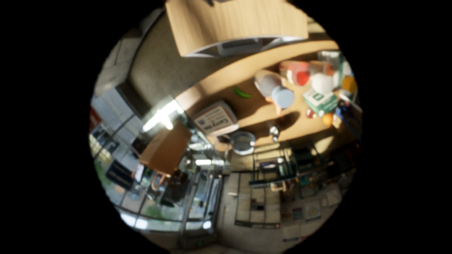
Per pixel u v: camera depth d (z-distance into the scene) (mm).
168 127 409
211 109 274
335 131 1096
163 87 1208
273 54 169
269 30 155
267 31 159
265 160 1545
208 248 1151
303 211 1376
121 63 582
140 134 654
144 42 648
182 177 1421
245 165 2729
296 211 1497
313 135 1380
